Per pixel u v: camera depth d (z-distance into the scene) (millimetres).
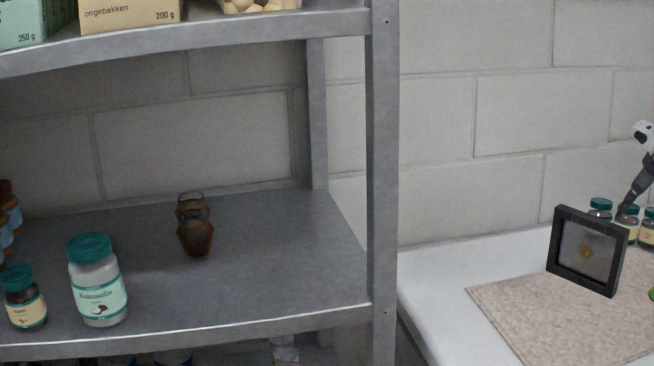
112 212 1123
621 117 1377
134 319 793
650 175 1082
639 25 1289
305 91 1137
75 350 745
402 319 1084
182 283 882
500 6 1192
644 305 978
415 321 1017
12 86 1021
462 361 899
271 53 1125
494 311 1012
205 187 1197
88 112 1084
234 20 636
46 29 635
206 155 1172
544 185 1393
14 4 583
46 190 1117
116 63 1061
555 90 1301
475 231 1394
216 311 813
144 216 1103
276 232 1030
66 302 827
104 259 744
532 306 1016
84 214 1117
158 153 1147
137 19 626
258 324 793
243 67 1123
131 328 773
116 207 1167
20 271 742
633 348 870
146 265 932
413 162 1285
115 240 1014
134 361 1145
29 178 1098
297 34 658
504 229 1413
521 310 1008
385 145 732
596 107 1347
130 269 921
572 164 1391
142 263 938
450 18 1179
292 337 1283
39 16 601
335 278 887
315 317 810
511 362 886
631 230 1162
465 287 1090
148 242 1006
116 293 761
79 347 745
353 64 1171
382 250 789
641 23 1288
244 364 1299
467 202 1357
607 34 1277
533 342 921
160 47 627
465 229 1384
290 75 1151
